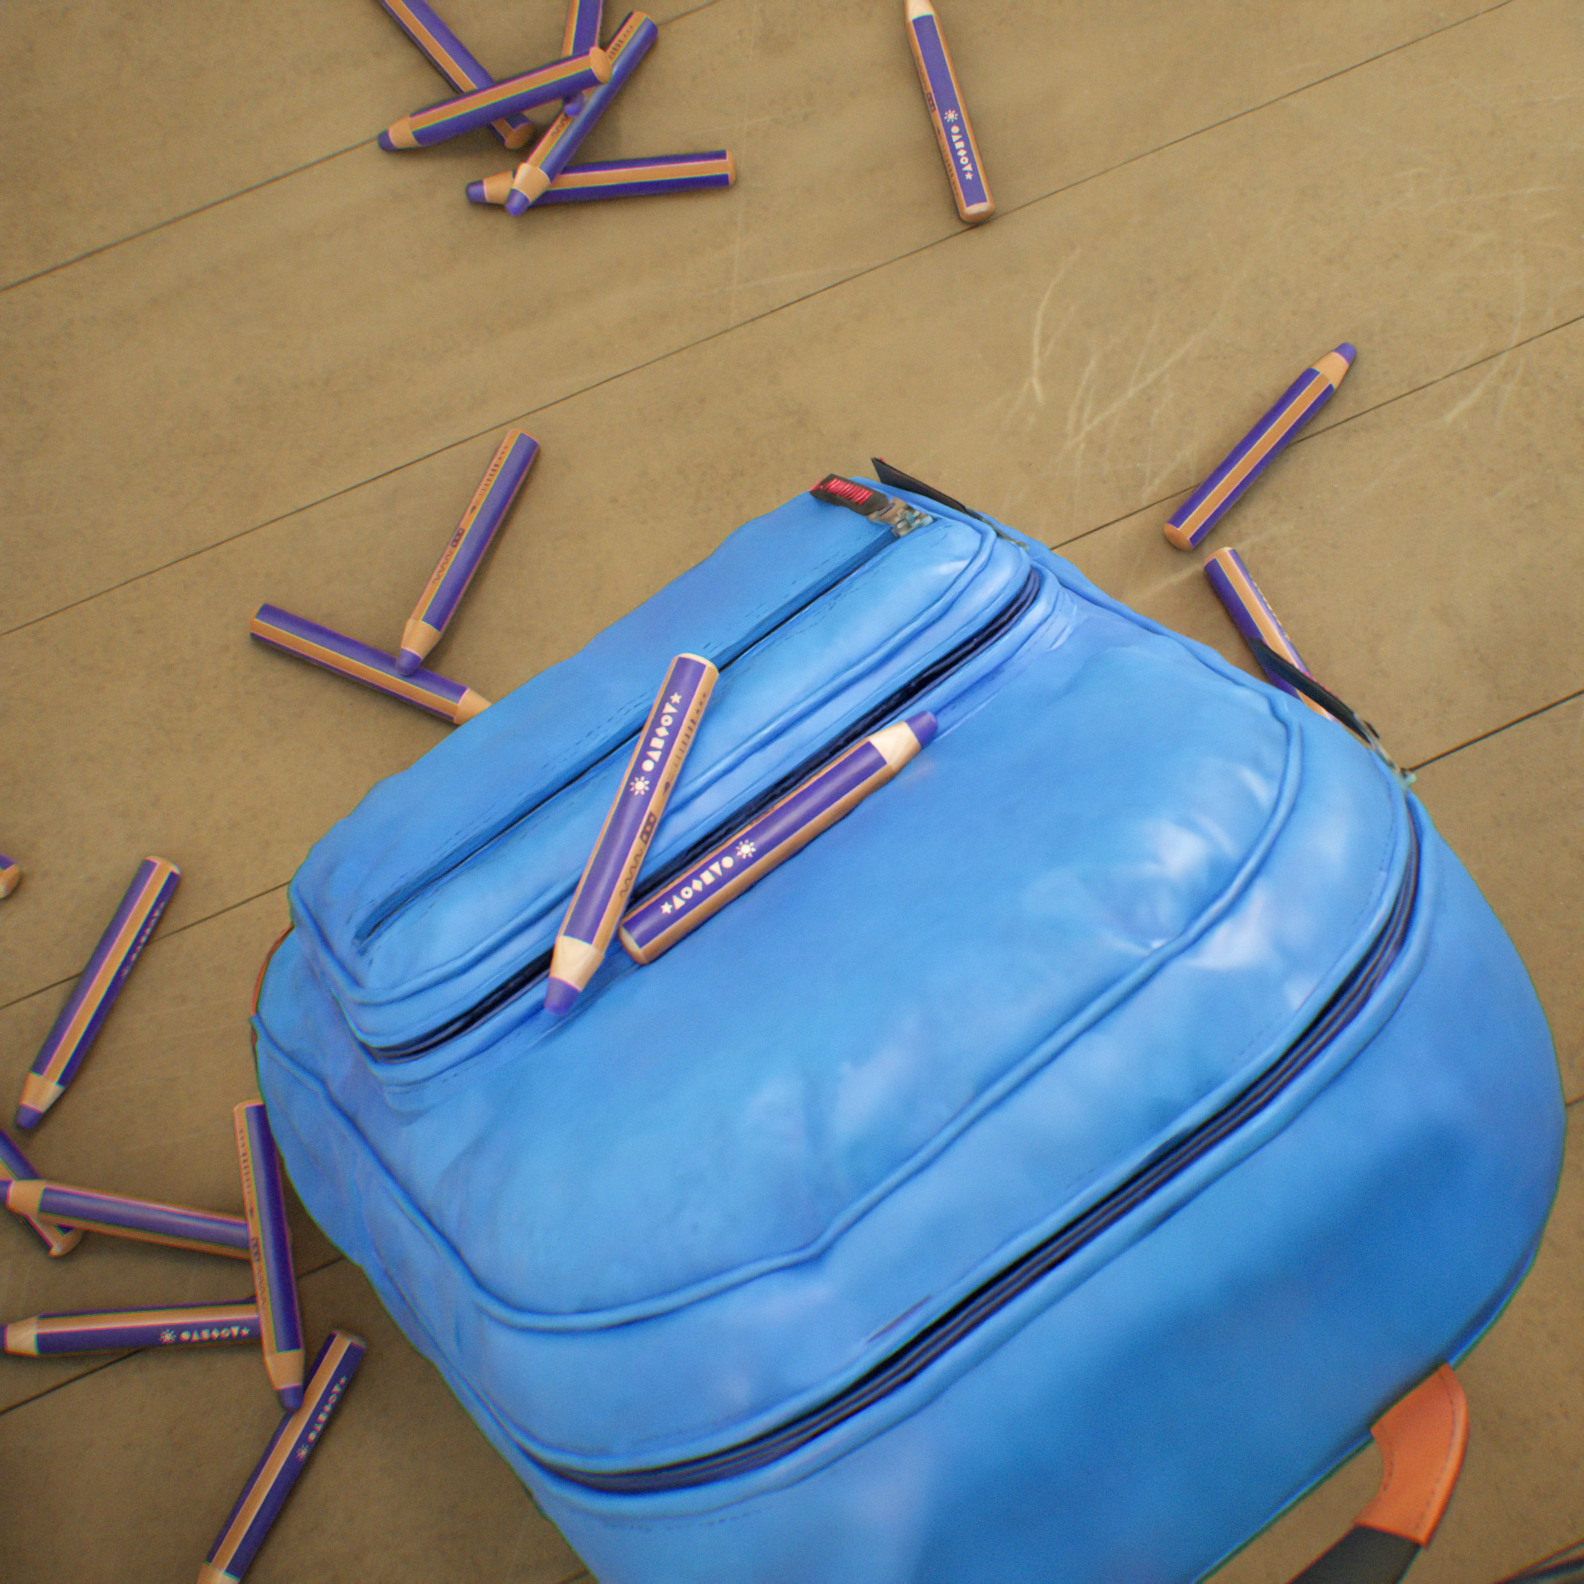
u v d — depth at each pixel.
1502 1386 1.148
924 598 0.927
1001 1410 0.749
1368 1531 0.758
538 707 1.003
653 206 1.300
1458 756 1.225
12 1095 1.181
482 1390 0.834
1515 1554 1.129
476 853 0.921
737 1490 0.750
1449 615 1.243
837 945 0.812
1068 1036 0.760
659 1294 0.759
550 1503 0.817
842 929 0.818
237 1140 1.149
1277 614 1.243
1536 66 1.321
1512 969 0.840
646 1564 0.779
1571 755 1.225
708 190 1.302
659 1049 0.819
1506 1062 0.811
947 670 0.965
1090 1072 0.757
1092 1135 0.754
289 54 1.322
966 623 0.924
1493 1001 0.815
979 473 1.262
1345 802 0.811
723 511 1.257
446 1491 1.136
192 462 1.263
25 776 1.221
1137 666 0.875
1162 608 1.244
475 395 1.273
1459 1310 0.795
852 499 1.000
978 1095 0.760
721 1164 0.765
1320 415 1.270
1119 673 0.875
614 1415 0.762
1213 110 1.314
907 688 0.925
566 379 1.275
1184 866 0.781
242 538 1.252
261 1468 1.124
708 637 0.968
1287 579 1.248
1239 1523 0.779
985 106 1.315
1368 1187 0.772
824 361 1.277
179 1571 1.127
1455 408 1.271
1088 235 1.296
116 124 1.311
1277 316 1.284
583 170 1.288
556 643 1.239
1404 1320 0.786
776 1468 0.746
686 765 0.911
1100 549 1.252
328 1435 1.142
